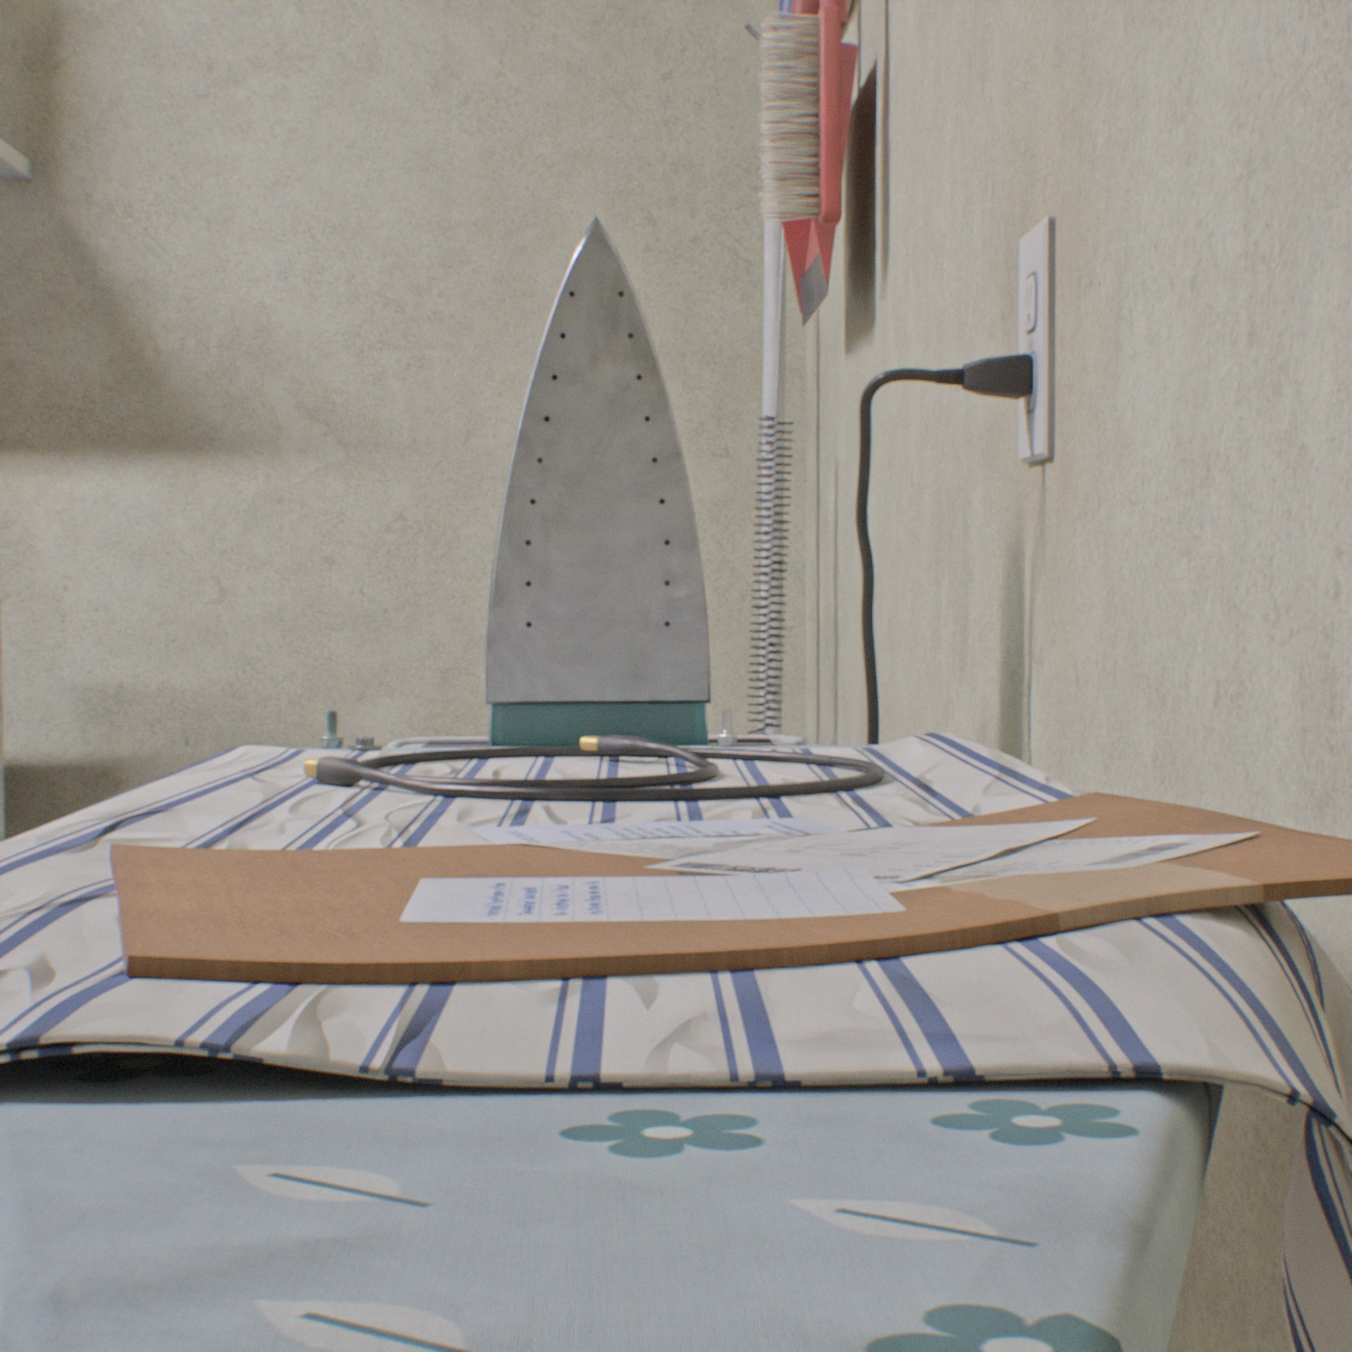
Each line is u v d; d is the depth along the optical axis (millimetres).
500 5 2515
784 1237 297
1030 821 692
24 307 2512
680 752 1016
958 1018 419
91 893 564
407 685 2543
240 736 2539
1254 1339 791
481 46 2516
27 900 541
